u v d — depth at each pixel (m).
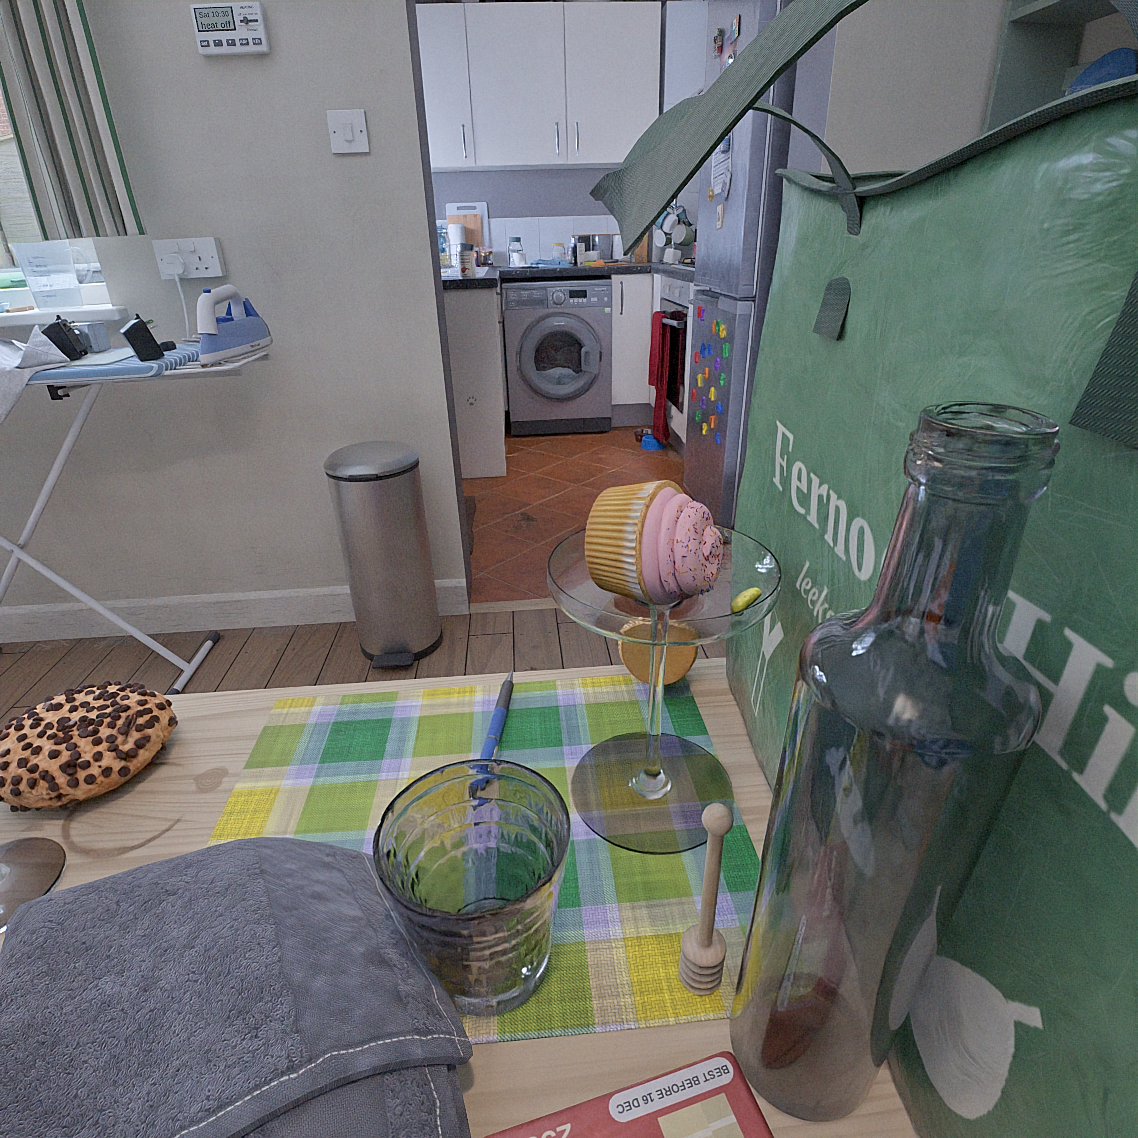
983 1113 0.204
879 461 0.252
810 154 1.642
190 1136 0.199
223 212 1.529
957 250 0.201
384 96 1.452
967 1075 0.212
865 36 1.469
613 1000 0.296
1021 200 0.173
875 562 0.261
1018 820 0.190
